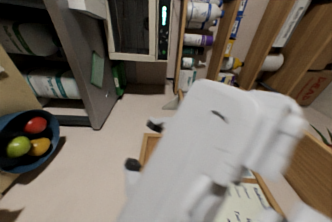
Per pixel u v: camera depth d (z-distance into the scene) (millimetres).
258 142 92
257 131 88
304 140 476
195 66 1098
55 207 416
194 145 110
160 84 1190
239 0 703
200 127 111
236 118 94
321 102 979
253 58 962
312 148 453
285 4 748
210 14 739
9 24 521
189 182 101
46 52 584
